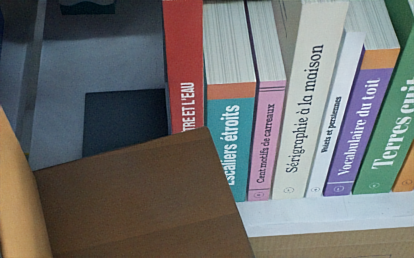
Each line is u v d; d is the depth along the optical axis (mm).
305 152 591
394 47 487
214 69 514
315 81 511
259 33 539
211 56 523
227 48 528
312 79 509
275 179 626
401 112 552
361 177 634
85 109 729
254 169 609
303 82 511
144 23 818
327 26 462
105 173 483
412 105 545
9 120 724
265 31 540
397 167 624
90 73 766
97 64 775
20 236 316
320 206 654
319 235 775
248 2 562
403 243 820
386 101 538
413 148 599
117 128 712
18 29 813
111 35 805
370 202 657
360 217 646
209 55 523
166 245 460
